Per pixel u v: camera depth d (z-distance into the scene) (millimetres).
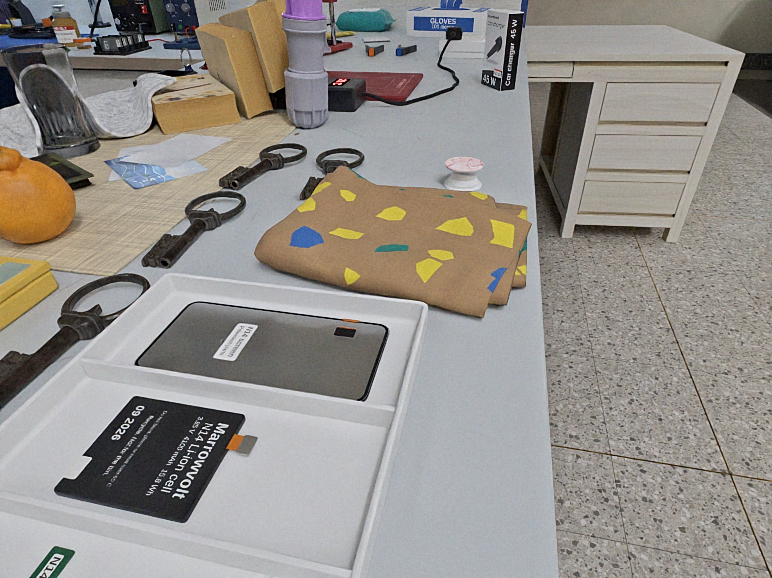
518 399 269
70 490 220
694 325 1652
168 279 346
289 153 608
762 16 4739
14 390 275
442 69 1018
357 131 677
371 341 303
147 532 194
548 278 1904
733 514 1103
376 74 946
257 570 191
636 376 1462
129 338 312
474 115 732
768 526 1079
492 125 688
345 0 1592
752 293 1797
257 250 373
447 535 207
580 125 1967
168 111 662
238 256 403
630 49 1799
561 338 1610
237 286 337
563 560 1027
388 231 397
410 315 318
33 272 344
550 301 1780
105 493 218
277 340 305
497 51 831
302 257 358
